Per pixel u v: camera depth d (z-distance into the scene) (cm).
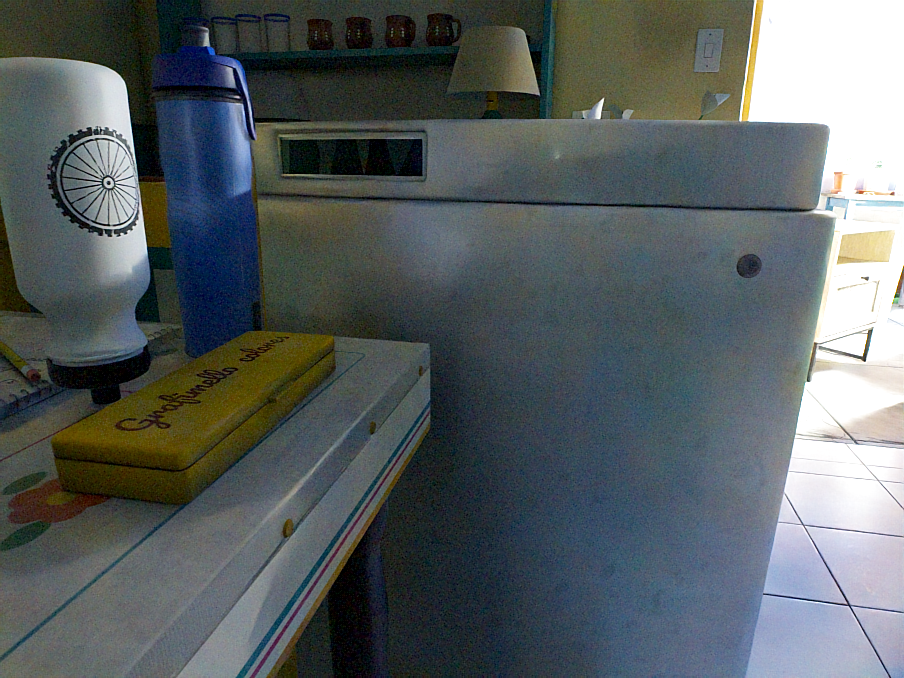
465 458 75.1
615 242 63.8
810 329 65.3
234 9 192.4
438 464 76.4
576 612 78.0
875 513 163.7
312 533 32.8
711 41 166.9
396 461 47.7
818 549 148.0
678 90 172.8
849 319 270.3
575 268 65.3
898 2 411.5
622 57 173.6
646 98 175.2
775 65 439.3
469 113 185.6
